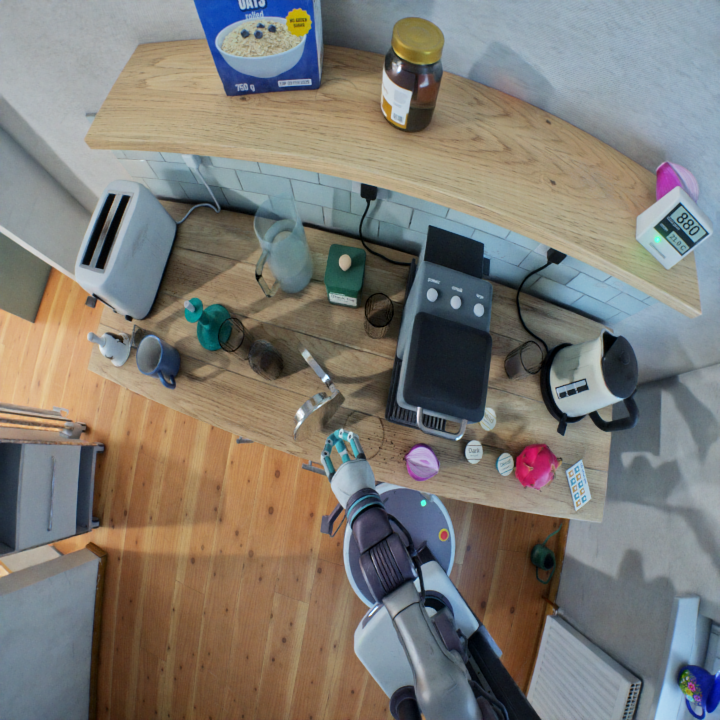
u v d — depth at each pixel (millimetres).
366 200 663
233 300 786
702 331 657
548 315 808
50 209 858
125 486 1483
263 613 1402
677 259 321
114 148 371
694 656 591
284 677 1336
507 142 364
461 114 369
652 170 375
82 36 370
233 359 758
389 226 762
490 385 766
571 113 368
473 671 540
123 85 376
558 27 277
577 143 374
